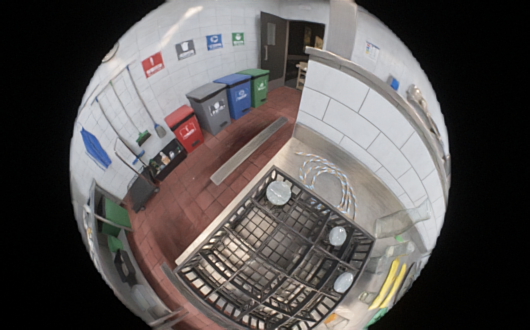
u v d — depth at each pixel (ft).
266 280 0.767
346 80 0.678
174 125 3.611
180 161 4.831
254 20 3.090
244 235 1.006
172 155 4.867
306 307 0.521
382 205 1.038
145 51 1.140
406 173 0.607
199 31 2.188
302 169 1.368
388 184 0.915
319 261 0.830
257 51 5.426
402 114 0.400
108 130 1.640
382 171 0.928
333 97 0.909
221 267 0.827
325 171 1.325
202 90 4.036
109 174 2.271
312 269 0.771
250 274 0.802
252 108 7.011
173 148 5.264
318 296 0.582
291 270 0.640
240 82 4.692
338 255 0.662
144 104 2.841
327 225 1.003
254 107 6.946
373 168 1.026
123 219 2.636
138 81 1.911
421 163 0.353
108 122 1.437
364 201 1.110
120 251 1.270
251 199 0.927
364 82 0.554
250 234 0.983
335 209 0.797
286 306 0.522
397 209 0.828
